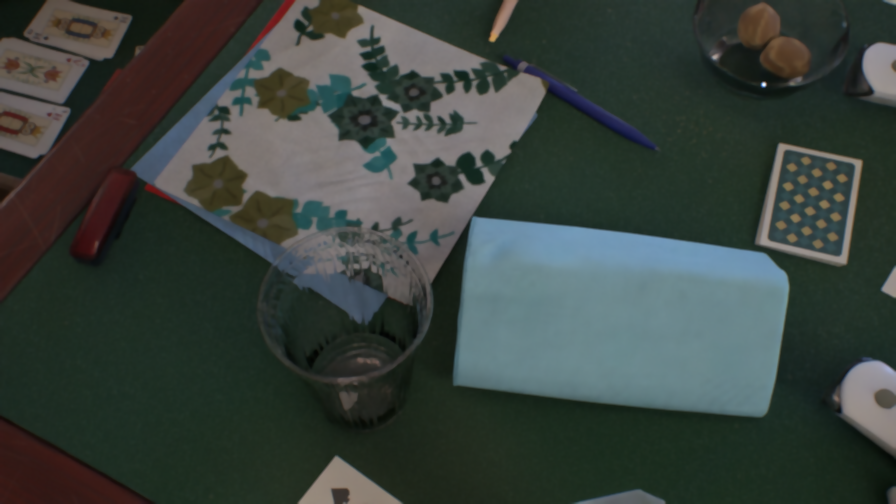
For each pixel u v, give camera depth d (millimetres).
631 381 726
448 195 828
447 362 770
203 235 817
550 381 730
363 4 918
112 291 796
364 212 821
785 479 733
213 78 883
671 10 915
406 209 823
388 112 863
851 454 741
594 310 720
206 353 774
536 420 751
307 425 750
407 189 831
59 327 784
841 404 718
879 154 849
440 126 857
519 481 732
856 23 907
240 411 754
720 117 866
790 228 813
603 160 848
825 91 877
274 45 893
